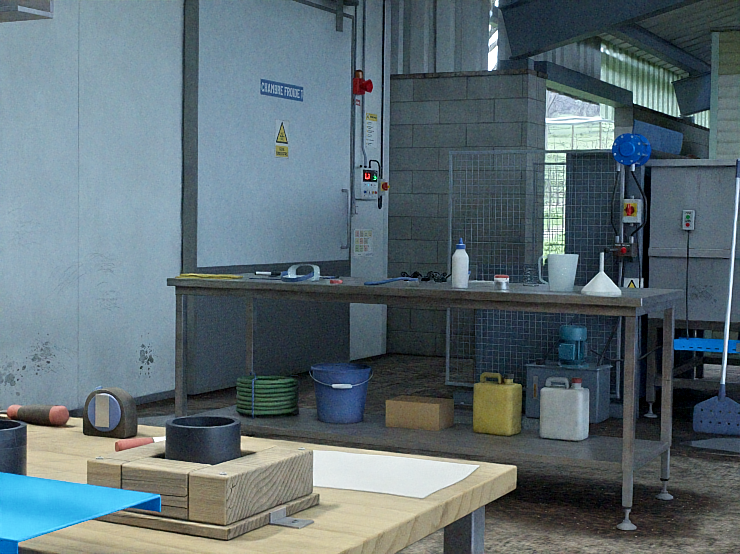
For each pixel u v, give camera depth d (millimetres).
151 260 7906
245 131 8621
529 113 10383
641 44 13157
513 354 7995
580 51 12714
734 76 10783
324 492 1398
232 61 8446
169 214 8059
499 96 10453
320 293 5380
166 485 1217
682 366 8216
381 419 5818
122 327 7669
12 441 1304
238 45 8505
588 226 7736
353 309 10387
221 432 1265
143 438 1620
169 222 8063
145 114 7798
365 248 10539
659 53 13841
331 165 9732
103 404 1715
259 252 8838
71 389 7266
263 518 1237
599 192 7540
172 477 1213
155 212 7926
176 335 5734
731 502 5296
